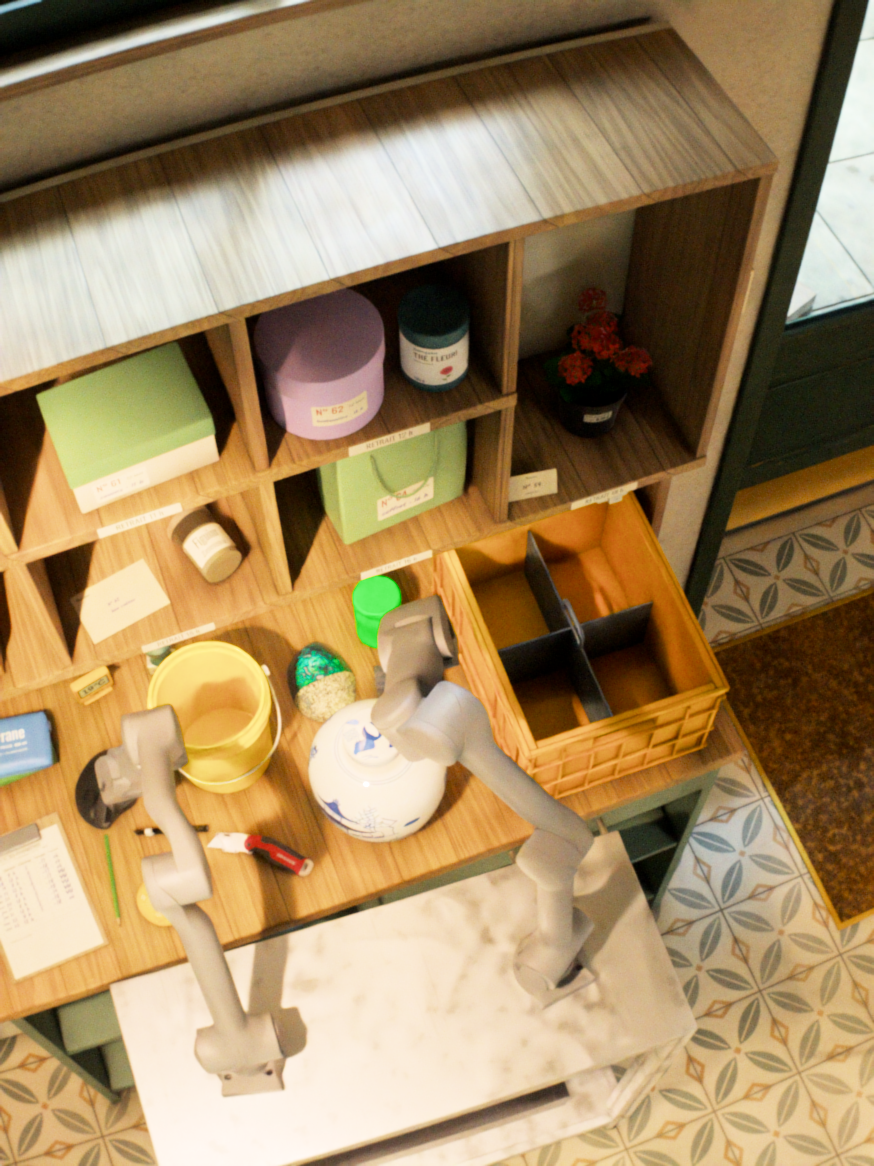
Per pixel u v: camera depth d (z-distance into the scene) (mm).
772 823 3084
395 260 1408
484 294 1607
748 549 3451
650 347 1998
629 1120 2749
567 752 2018
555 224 1450
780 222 2072
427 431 1673
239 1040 1794
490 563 2298
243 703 2208
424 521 1920
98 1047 2726
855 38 1762
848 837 3060
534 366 2057
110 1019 2392
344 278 1401
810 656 3295
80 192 1465
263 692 2033
